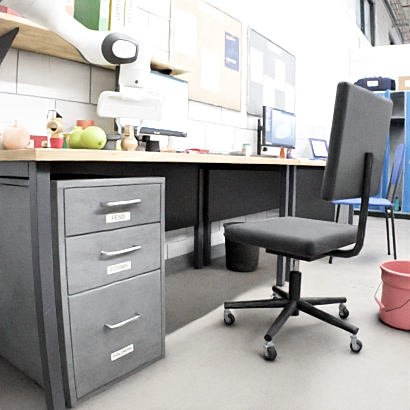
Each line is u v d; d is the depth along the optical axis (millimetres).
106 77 1886
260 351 1390
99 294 1070
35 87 1563
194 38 2433
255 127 3226
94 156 966
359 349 1349
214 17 2602
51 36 1348
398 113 5303
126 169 1948
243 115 3047
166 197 2223
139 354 1221
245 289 2122
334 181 1200
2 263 1166
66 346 978
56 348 951
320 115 4606
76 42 999
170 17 2233
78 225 997
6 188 1108
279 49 3507
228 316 1626
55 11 820
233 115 2922
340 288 2128
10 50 1445
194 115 2518
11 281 1136
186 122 2078
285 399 1075
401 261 1746
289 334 1536
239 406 1044
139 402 1050
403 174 4937
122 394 1086
